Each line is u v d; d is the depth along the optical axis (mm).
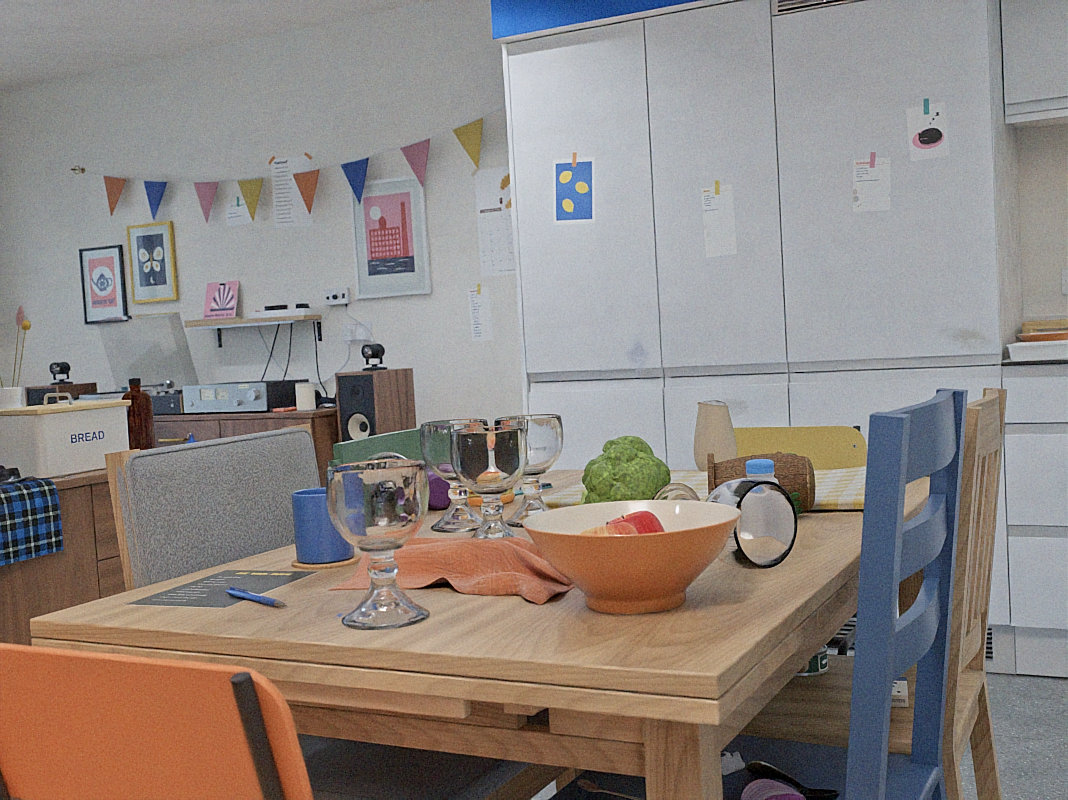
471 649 1173
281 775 934
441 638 1223
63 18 4788
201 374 5534
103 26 4937
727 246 3676
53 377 5554
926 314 3426
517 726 1228
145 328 5669
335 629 1288
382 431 4630
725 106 3647
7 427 2845
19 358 6072
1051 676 3416
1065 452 3288
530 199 3969
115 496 1714
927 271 3416
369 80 5000
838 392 3556
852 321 3522
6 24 4826
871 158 3463
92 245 5785
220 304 5408
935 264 3405
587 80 3845
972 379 3383
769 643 1180
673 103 3721
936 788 1593
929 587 1521
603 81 3821
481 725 1249
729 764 1613
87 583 2849
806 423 3606
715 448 2373
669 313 3778
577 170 3884
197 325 5320
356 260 5067
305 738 1765
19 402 3056
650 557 1226
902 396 3473
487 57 4742
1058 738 2936
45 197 5904
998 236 3373
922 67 3382
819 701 1885
